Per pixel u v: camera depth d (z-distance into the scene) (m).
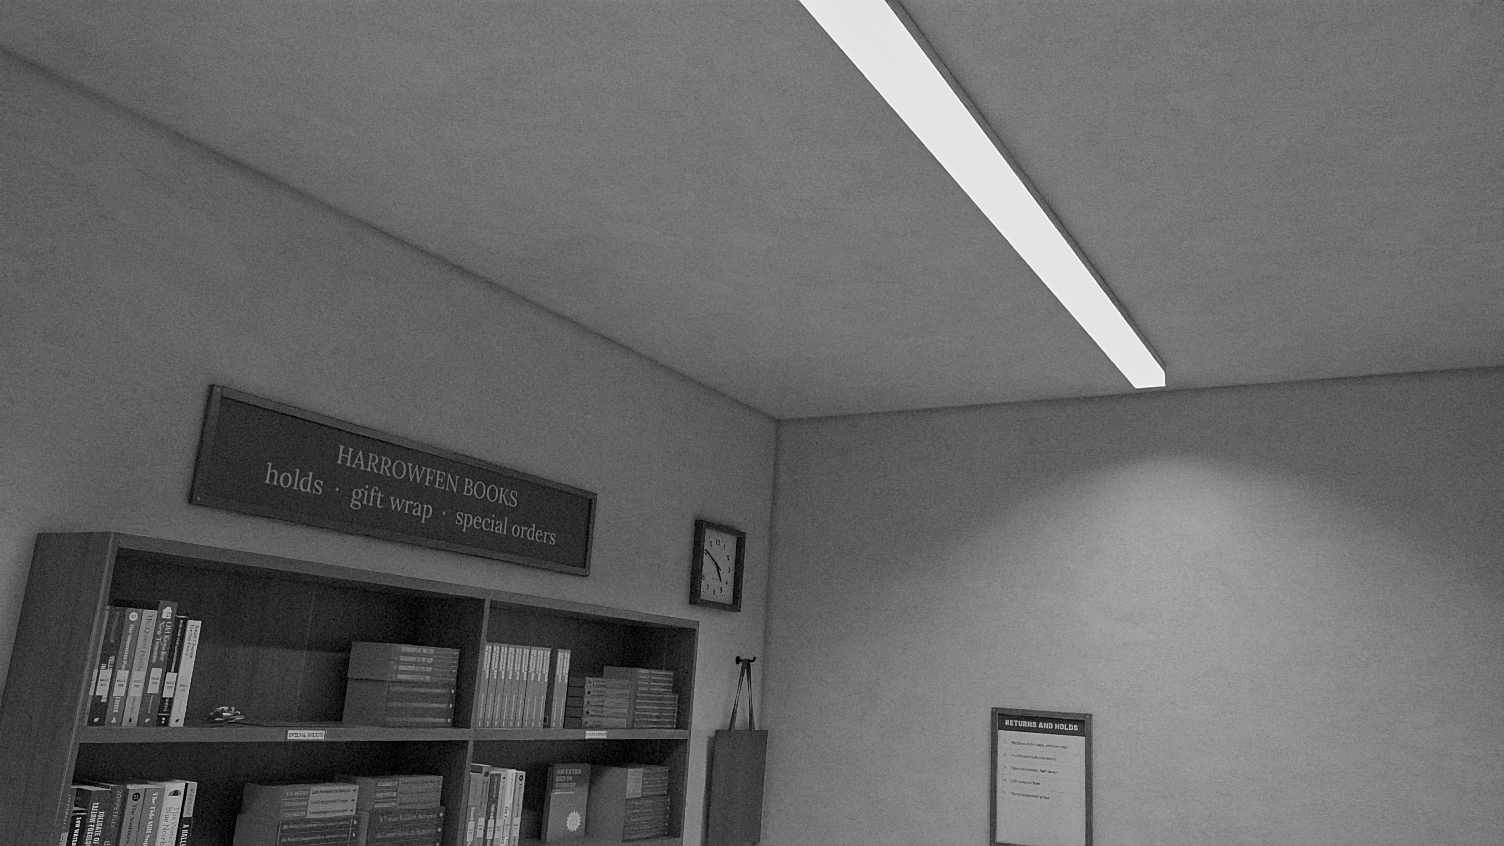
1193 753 3.530
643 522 3.775
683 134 2.267
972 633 3.989
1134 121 2.101
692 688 3.521
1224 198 2.388
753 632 4.345
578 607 3.073
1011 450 4.072
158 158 2.374
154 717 2.068
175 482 2.361
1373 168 2.217
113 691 2.007
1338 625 3.406
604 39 1.949
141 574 2.276
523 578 3.255
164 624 2.096
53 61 2.147
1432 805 3.181
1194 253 2.681
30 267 2.139
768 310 3.288
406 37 1.984
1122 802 3.604
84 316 2.220
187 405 2.395
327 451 2.687
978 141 2.096
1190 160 2.234
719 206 2.597
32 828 1.903
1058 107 2.070
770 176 2.427
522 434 3.290
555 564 3.353
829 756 4.161
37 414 2.133
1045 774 3.740
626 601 3.667
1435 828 3.165
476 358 3.147
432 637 2.835
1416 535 3.355
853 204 2.538
